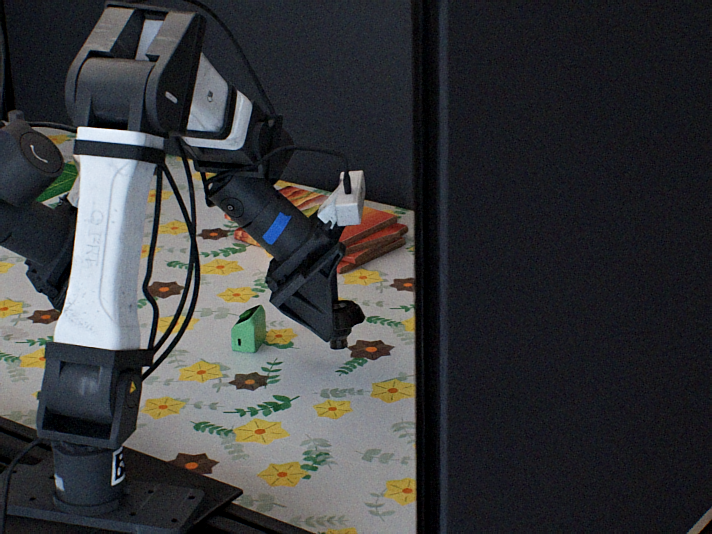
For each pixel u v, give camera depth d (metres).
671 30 1.251
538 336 1.174
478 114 1.035
